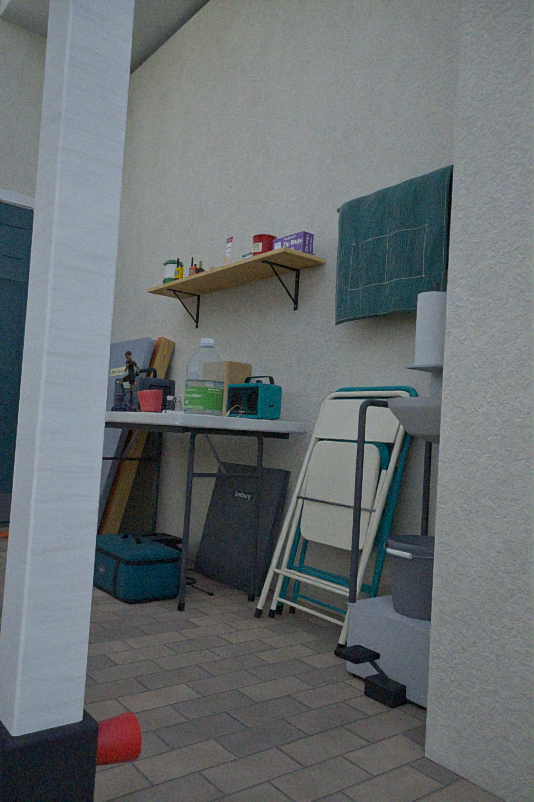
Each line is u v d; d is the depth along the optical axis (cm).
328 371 262.9
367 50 259.2
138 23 398.4
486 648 130.9
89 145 27.8
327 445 238.1
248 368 281.4
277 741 143.2
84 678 27.8
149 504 377.7
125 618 226.8
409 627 168.8
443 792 126.8
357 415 236.4
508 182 135.1
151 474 378.6
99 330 28.1
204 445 334.4
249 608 249.3
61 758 26.7
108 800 117.1
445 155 223.8
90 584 27.9
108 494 343.5
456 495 139.3
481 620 132.3
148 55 431.7
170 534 355.4
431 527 216.3
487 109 140.7
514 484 128.7
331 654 202.5
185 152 375.4
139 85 434.4
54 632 27.0
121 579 246.6
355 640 183.6
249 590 260.3
